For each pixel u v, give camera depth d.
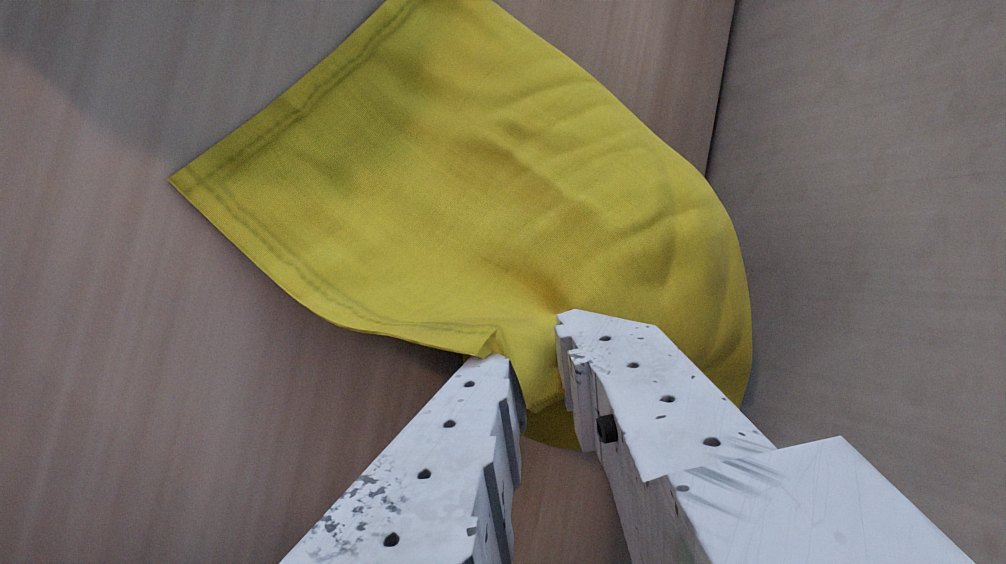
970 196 0.135
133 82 0.122
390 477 0.069
